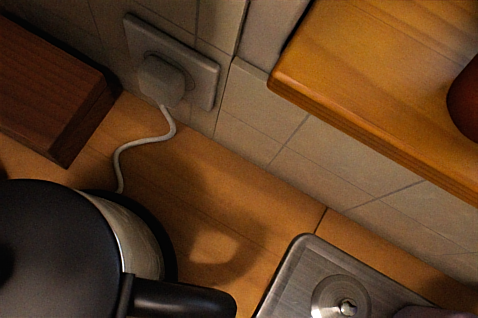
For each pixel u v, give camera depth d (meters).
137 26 0.330
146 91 0.368
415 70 0.275
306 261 0.482
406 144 0.262
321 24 0.275
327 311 0.464
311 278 0.478
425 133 0.265
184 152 0.498
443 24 0.286
